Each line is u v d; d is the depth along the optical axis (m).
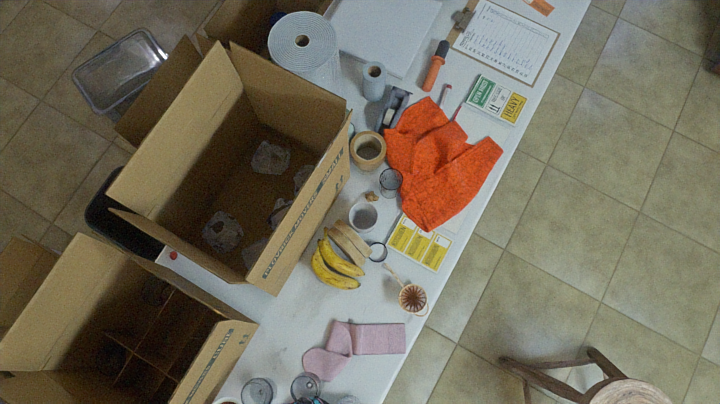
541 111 2.368
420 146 1.504
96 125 2.401
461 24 1.646
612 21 2.498
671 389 2.012
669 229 2.197
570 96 2.387
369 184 1.511
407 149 1.498
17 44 2.542
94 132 2.393
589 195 2.249
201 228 1.476
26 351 1.016
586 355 2.058
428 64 1.619
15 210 2.291
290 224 1.145
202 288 1.435
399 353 1.369
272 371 1.368
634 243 2.183
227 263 1.445
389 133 1.501
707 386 2.011
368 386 1.352
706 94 2.375
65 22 2.571
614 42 2.464
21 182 2.329
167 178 1.183
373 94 1.538
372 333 1.380
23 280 1.842
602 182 2.264
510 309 2.118
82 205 2.290
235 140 1.420
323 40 1.303
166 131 1.099
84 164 2.346
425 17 1.643
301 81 1.100
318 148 1.429
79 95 2.449
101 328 1.248
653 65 2.425
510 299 2.129
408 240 1.453
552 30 1.642
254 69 1.173
